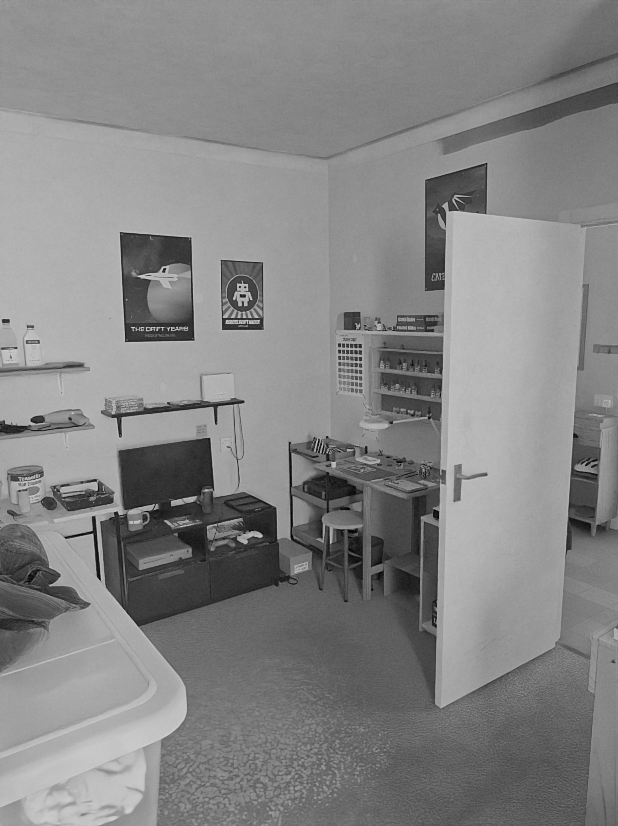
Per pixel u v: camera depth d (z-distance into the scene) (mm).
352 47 2251
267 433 4014
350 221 3871
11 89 2610
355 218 3828
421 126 3222
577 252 2626
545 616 2884
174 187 3434
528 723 2443
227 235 3657
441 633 2477
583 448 4645
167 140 3346
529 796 2080
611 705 1465
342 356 4100
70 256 3174
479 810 2025
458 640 2533
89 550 3448
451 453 2346
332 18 2024
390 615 3321
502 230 2334
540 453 2678
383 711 2531
